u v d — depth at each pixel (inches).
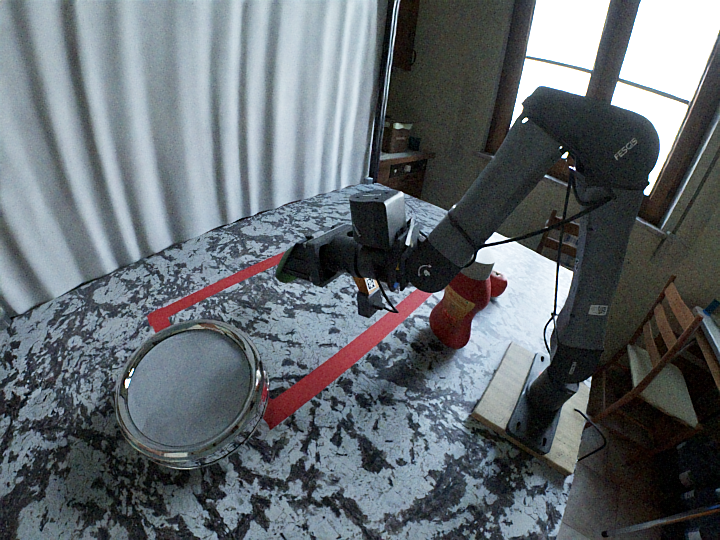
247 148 26.24
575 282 9.74
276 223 29.88
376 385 15.10
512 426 12.02
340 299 20.87
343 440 12.15
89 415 9.78
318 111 30.36
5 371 9.53
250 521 8.19
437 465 11.24
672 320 39.25
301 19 21.88
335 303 20.46
